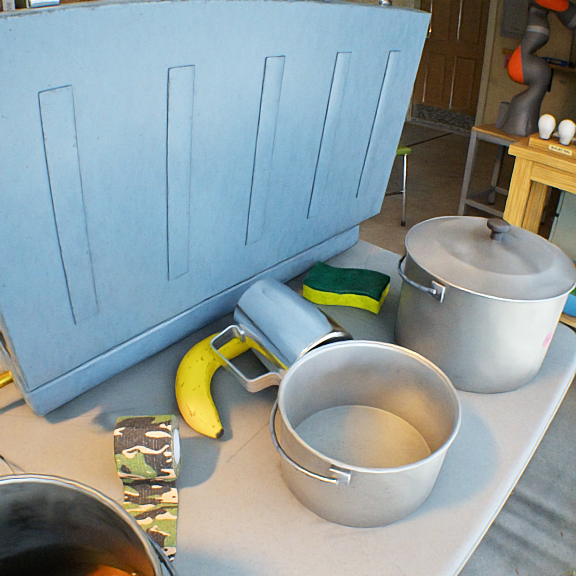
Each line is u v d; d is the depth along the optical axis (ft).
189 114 1.169
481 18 13.096
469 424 1.504
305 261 2.209
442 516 1.219
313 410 1.528
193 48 1.064
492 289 1.413
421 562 1.105
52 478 0.846
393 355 1.420
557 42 11.548
